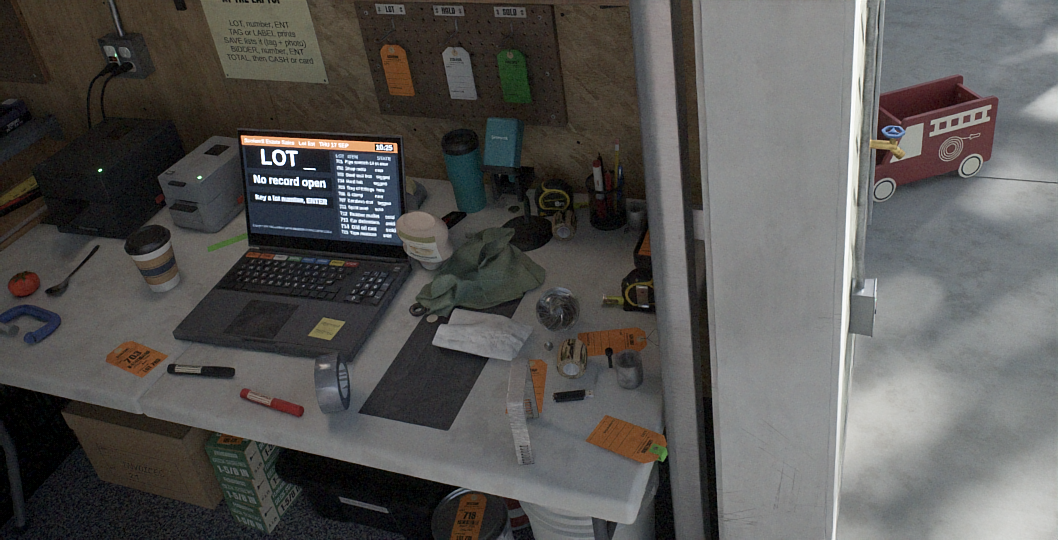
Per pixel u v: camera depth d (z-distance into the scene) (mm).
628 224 1859
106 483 2402
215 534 2220
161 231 1840
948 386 2352
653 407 1440
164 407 1578
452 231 1930
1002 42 3988
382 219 1809
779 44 984
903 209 3027
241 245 1978
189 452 2182
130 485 2371
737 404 1276
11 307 1879
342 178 1818
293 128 2245
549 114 1933
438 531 1929
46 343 1762
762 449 1304
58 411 2464
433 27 1920
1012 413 2254
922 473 2134
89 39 2330
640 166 1953
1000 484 2085
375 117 2137
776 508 1356
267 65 2166
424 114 2049
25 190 2278
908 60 3945
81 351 1728
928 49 4013
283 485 2232
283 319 1707
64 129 2549
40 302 1882
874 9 1533
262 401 1537
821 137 1023
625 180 1985
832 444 1264
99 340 1751
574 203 1952
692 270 1263
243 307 1753
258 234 1910
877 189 3047
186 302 1823
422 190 2042
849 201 1124
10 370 1707
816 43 969
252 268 1857
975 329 2515
